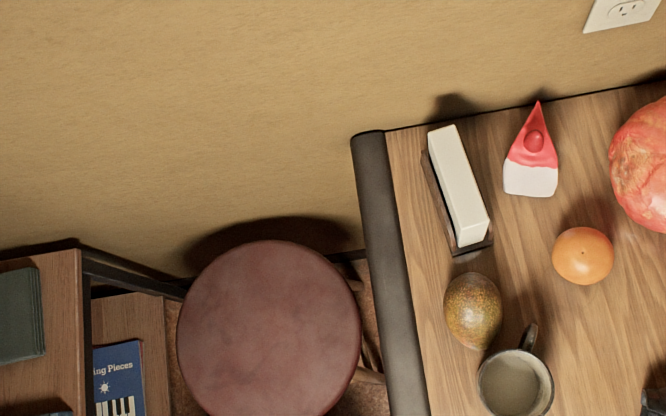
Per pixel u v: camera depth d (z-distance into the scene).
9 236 1.164
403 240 0.858
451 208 0.758
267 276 1.148
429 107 0.846
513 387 0.784
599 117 0.854
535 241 0.829
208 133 0.833
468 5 0.619
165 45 0.617
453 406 0.796
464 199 0.734
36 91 0.670
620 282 0.799
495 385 0.788
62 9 0.542
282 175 1.035
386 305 0.830
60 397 1.115
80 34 0.581
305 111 0.807
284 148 0.921
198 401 1.121
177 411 1.778
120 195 1.025
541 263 0.820
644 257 0.801
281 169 1.006
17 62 0.612
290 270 1.145
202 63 0.659
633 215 0.766
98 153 0.849
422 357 0.817
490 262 0.832
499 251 0.833
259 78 0.707
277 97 0.758
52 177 0.911
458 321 0.758
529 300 0.812
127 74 0.661
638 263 0.801
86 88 0.678
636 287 0.794
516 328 0.806
